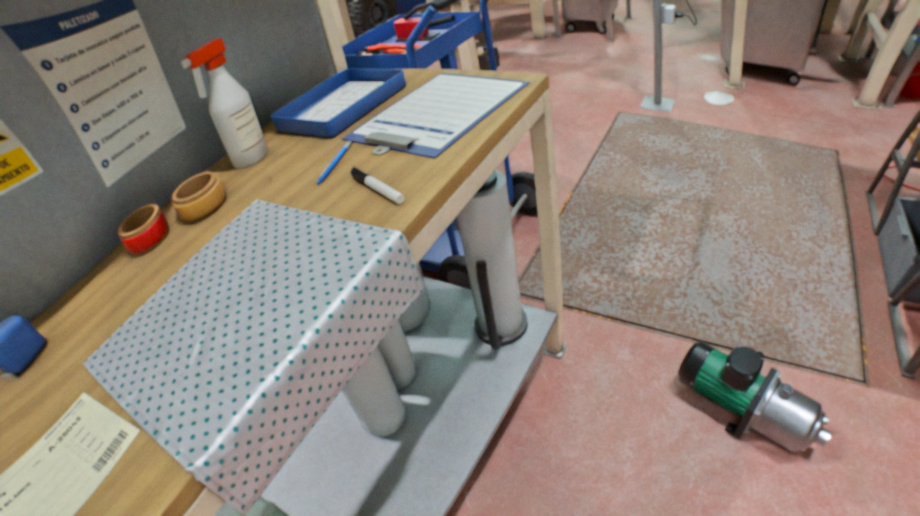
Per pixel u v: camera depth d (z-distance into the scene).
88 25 0.684
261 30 1.011
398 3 4.646
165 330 0.607
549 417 1.392
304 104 1.080
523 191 2.035
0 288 0.656
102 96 0.737
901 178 1.512
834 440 1.115
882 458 1.056
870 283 1.471
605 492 1.185
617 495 1.170
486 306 1.191
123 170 0.811
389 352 1.212
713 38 3.469
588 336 1.584
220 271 0.684
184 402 0.508
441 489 1.079
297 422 0.559
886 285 1.444
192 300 0.645
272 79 1.081
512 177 2.014
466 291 1.550
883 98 2.415
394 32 1.719
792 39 2.482
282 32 1.064
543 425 1.376
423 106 0.970
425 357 1.384
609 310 1.643
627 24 3.918
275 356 0.542
